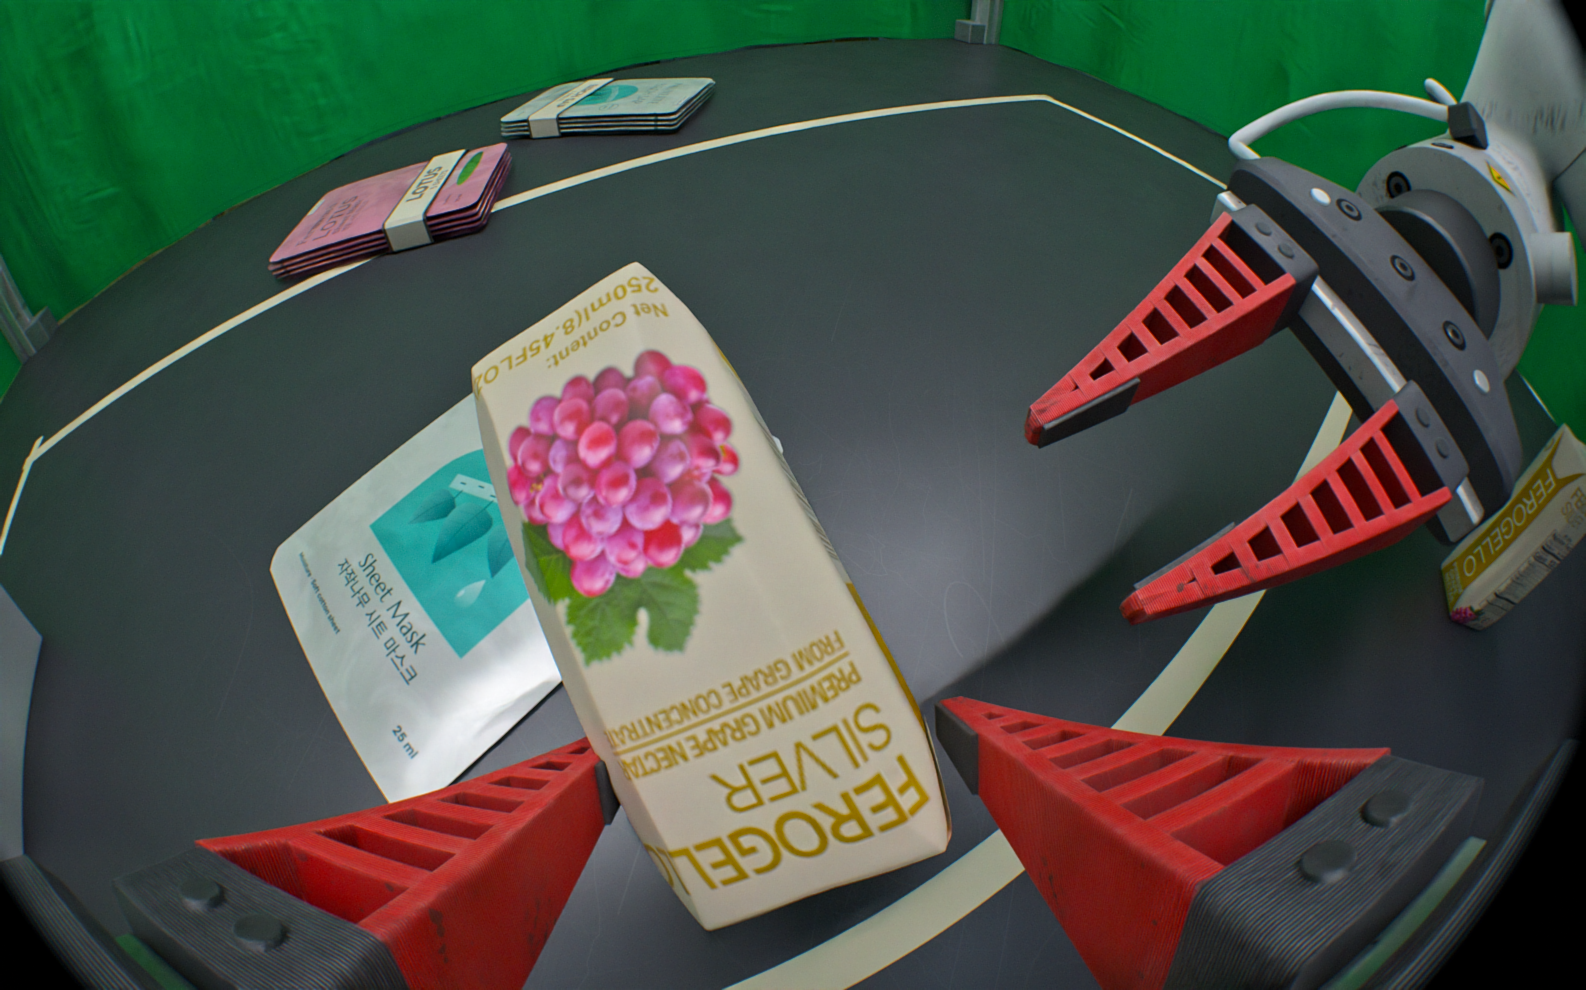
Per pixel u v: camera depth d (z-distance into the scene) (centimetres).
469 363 23.0
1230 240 9.6
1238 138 11.7
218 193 43.6
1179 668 12.5
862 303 25.2
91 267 34.7
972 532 16.7
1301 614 12.7
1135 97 62.7
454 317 25.5
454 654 13.7
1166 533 16.0
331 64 44.2
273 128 43.1
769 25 68.7
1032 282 26.5
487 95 56.1
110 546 14.7
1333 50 33.5
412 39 47.7
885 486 18.1
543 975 7.8
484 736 12.2
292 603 14.3
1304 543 6.1
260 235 37.2
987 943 8.2
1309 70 37.9
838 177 35.2
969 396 20.9
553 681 13.4
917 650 14.1
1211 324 8.4
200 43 31.9
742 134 41.5
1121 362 8.8
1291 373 21.4
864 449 19.3
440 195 31.9
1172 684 12.2
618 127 42.1
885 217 31.1
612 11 57.8
